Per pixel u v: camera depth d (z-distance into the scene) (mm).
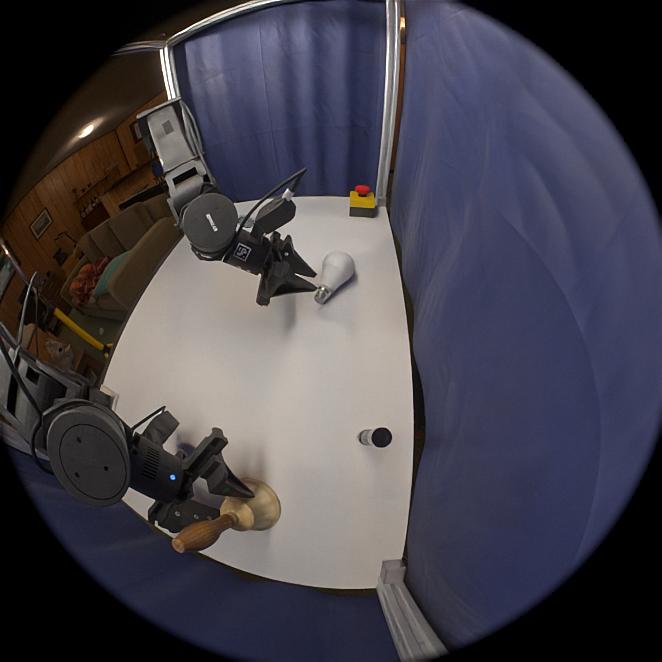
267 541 164
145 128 140
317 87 290
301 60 213
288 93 304
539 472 53
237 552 147
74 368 619
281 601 82
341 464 228
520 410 91
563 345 63
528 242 85
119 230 949
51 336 703
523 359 97
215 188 194
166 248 1133
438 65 91
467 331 171
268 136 427
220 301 373
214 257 232
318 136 424
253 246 255
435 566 84
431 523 131
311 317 347
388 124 355
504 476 79
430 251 268
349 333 329
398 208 420
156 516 104
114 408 241
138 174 1735
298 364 303
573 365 54
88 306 998
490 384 131
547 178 51
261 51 170
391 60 182
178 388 279
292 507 196
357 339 323
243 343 323
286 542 166
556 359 68
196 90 234
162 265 459
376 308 353
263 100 320
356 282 386
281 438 246
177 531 99
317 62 219
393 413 261
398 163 395
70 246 1443
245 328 338
